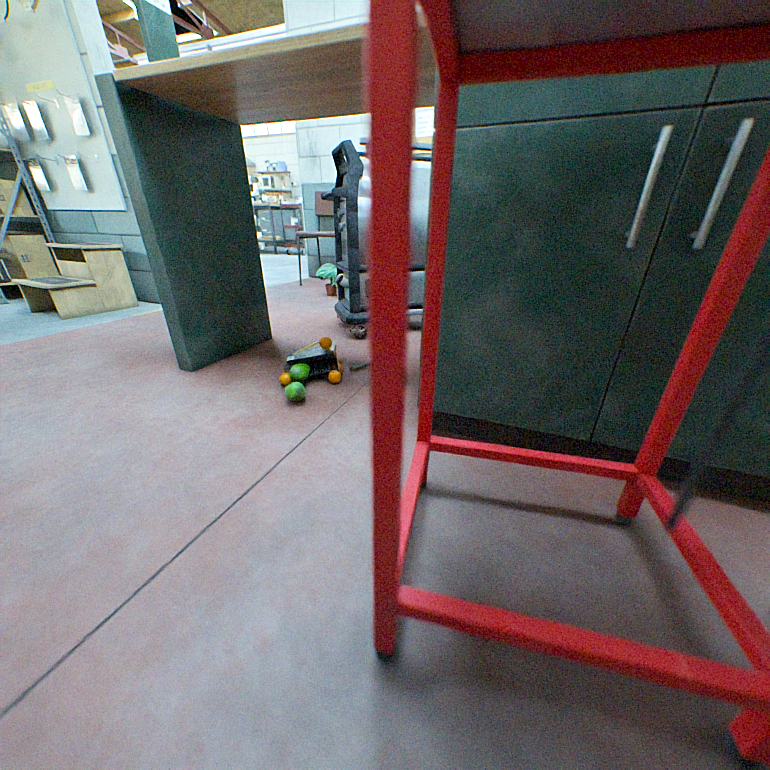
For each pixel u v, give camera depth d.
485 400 0.851
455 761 0.385
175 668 0.461
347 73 0.875
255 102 1.097
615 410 0.746
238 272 1.486
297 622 0.514
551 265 0.679
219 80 0.934
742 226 0.461
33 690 0.441
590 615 0.530
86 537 0.649
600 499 0.754
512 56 0.436
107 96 0.991
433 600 0.414
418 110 2.807
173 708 0.424
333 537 0.653
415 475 0.619
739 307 0.601
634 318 0.664
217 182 1.318
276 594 0.552
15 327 1.881
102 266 2.161
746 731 0.378
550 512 0.717
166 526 0.673
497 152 0.638
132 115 1.022
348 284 1.704
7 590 0.557
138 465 0.839
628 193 0.593
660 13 0.363
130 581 0.571
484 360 0.810
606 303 0.671
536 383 0.786
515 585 0.571
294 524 0.680
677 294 0.625
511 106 0.604
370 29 0.190
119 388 1.221
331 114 1.202
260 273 1.608
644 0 0.342
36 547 0.629
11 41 1.991
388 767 0.380
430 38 0.359
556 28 0.389
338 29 0.719
